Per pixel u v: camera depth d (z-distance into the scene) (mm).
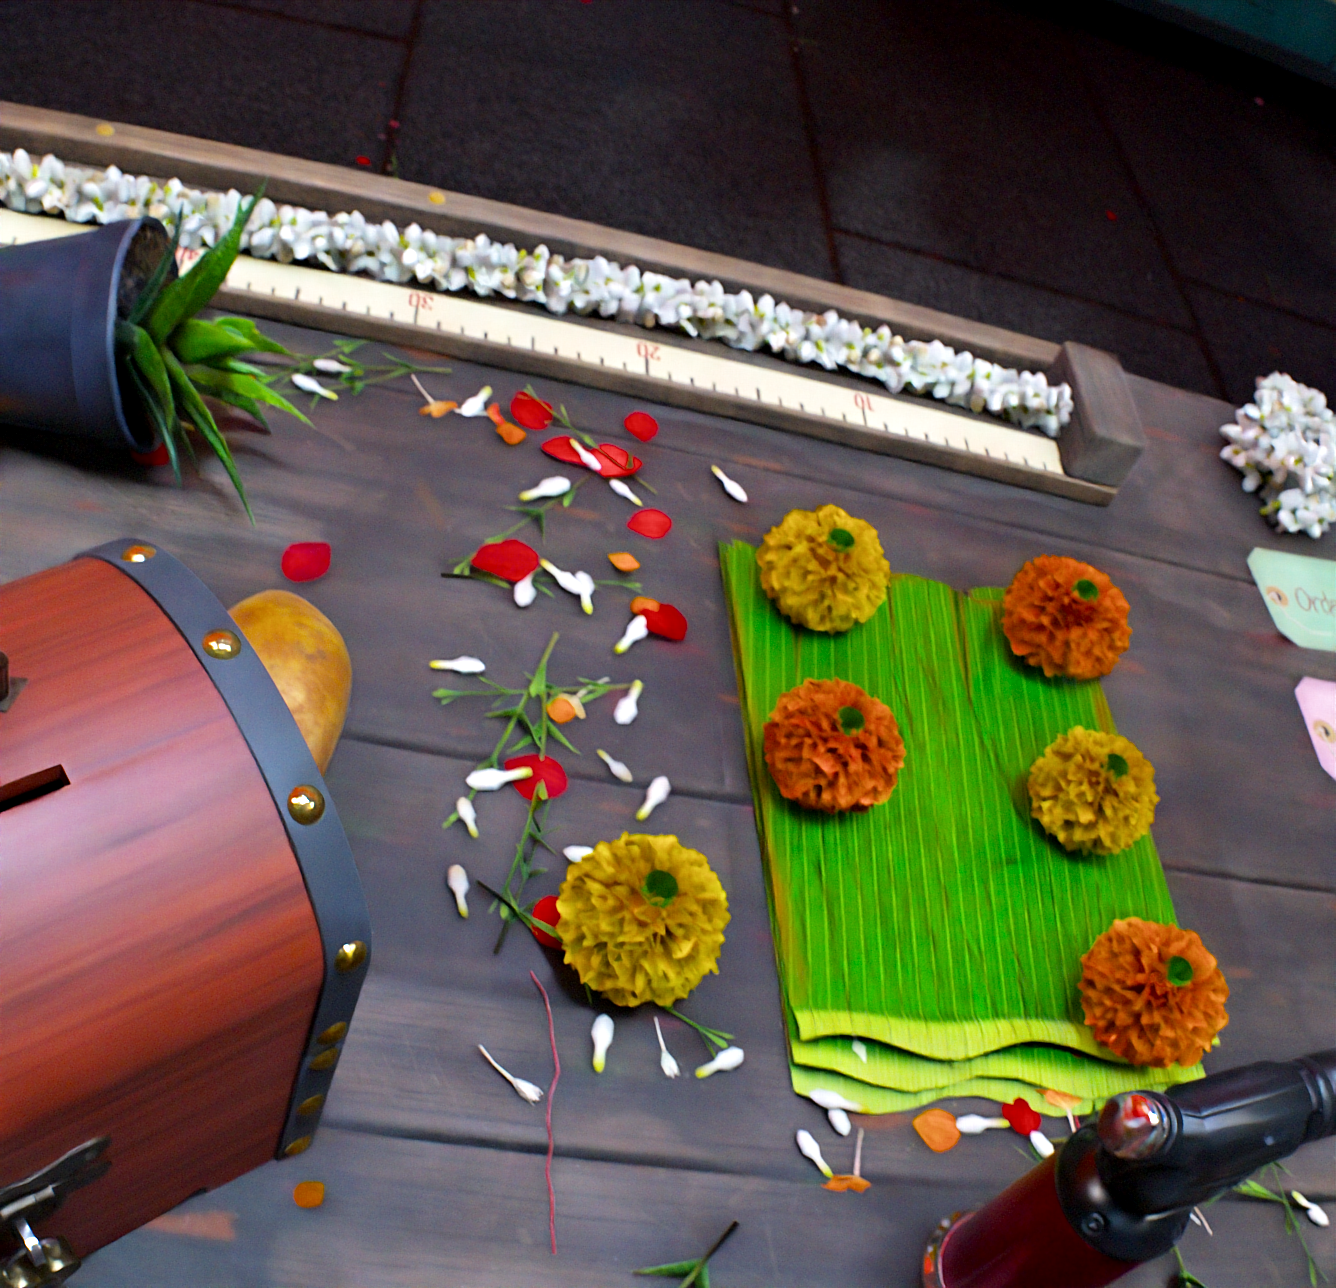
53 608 336
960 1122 484
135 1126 333
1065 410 716
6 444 551
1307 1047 551
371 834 494
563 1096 455
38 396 515
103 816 305
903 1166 472
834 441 697
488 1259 416
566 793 528
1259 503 775
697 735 562
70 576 351
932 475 702
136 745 315
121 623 334
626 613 590
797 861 533
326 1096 397
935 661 615
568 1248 425
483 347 650
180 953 309
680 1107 464
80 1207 349
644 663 576
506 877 499
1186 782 622
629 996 459
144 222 535
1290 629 710
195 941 311
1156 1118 340
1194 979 502
